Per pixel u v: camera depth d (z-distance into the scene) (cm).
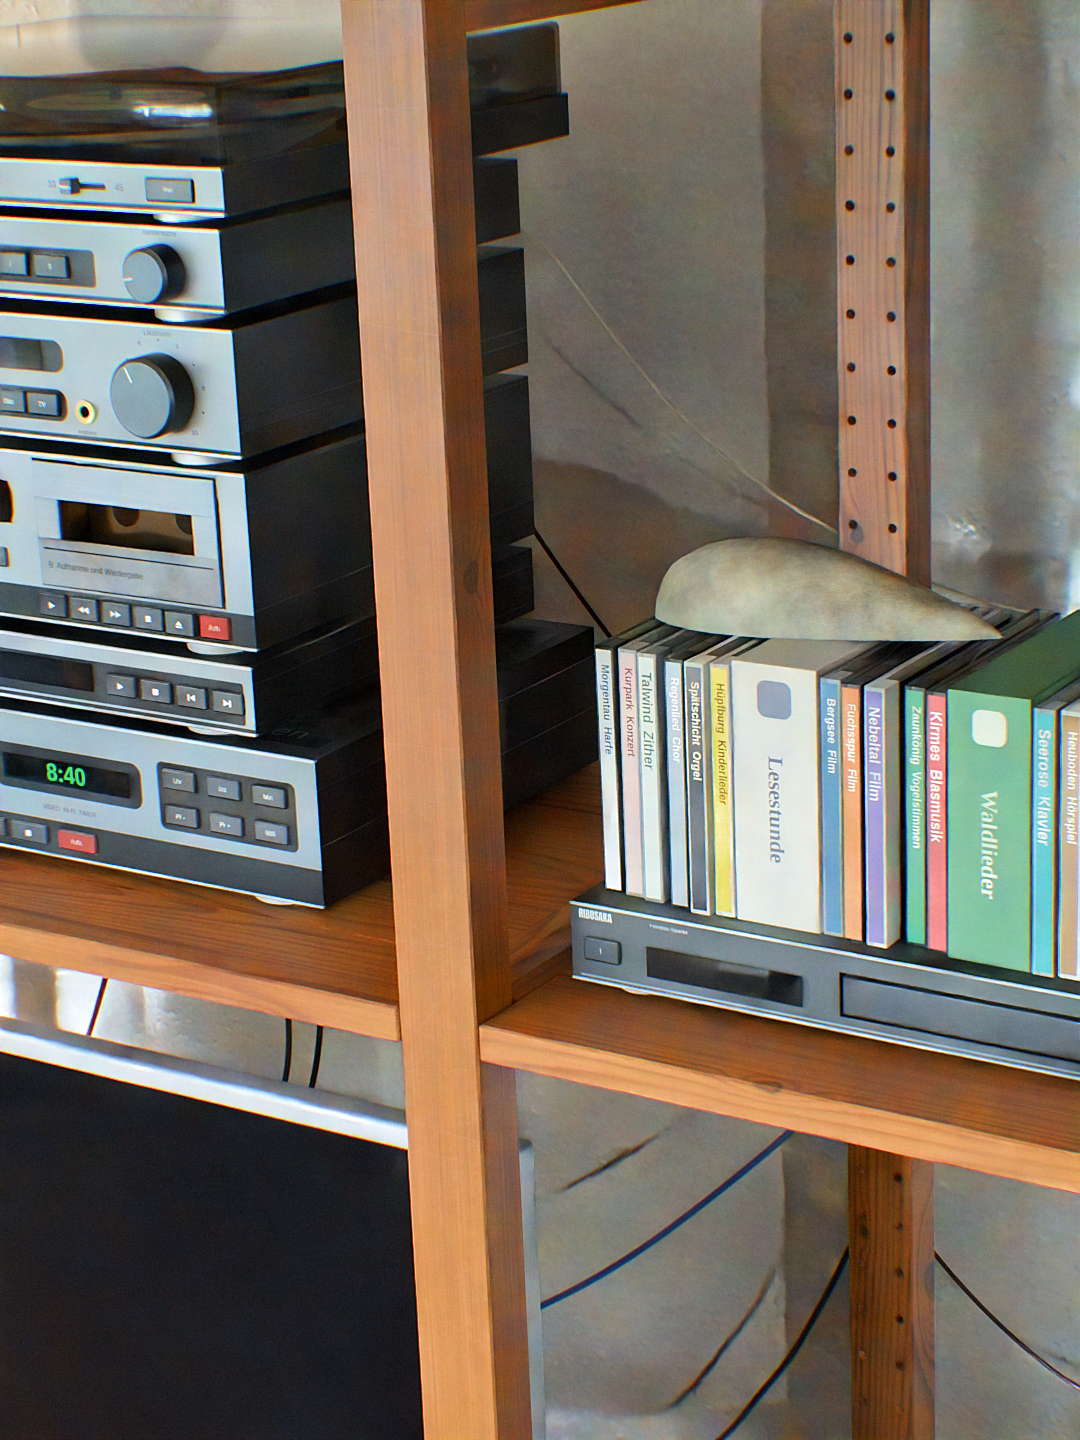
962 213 189.2
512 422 179.0
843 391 181.8
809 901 145.4
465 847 146.2
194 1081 179.8
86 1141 185.9
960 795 139.5
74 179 158.3
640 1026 147.7
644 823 149.5
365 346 141.3
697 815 147.2
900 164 175.9
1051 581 192.7
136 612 164.3
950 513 195.2
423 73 135.5
